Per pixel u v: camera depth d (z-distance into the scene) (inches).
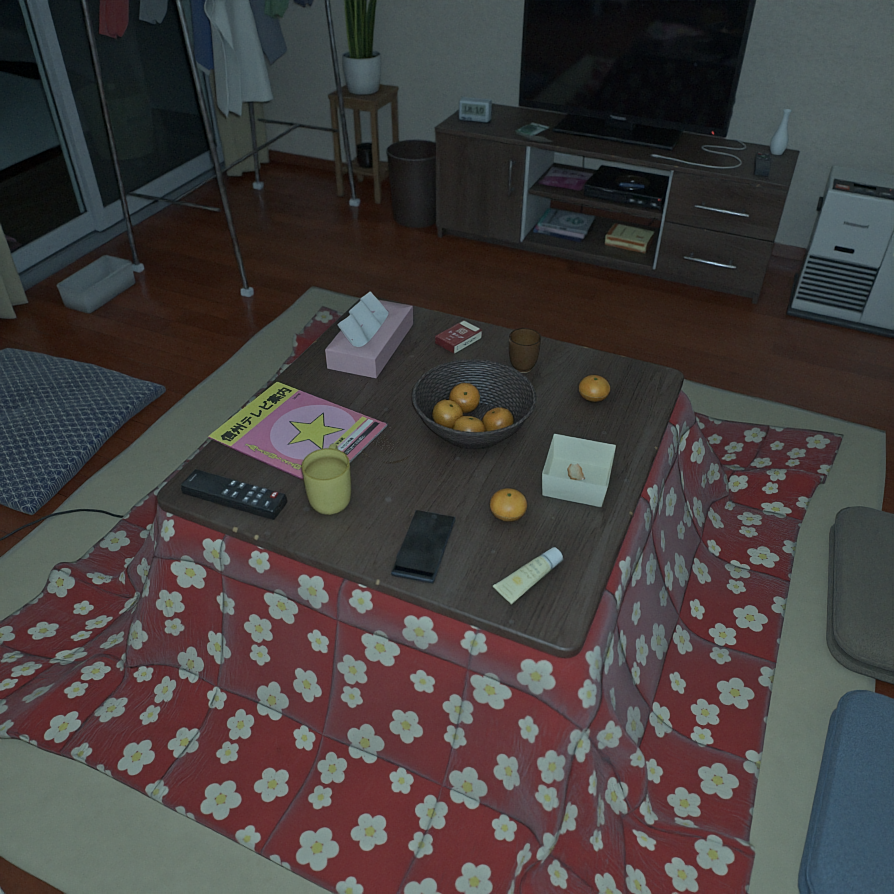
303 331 98.40
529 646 47.67
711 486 73.39
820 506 76.60
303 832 52.13
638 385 66.41
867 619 61.83
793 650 64.04
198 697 58.71
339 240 120.05
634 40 99.37
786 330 101.40
